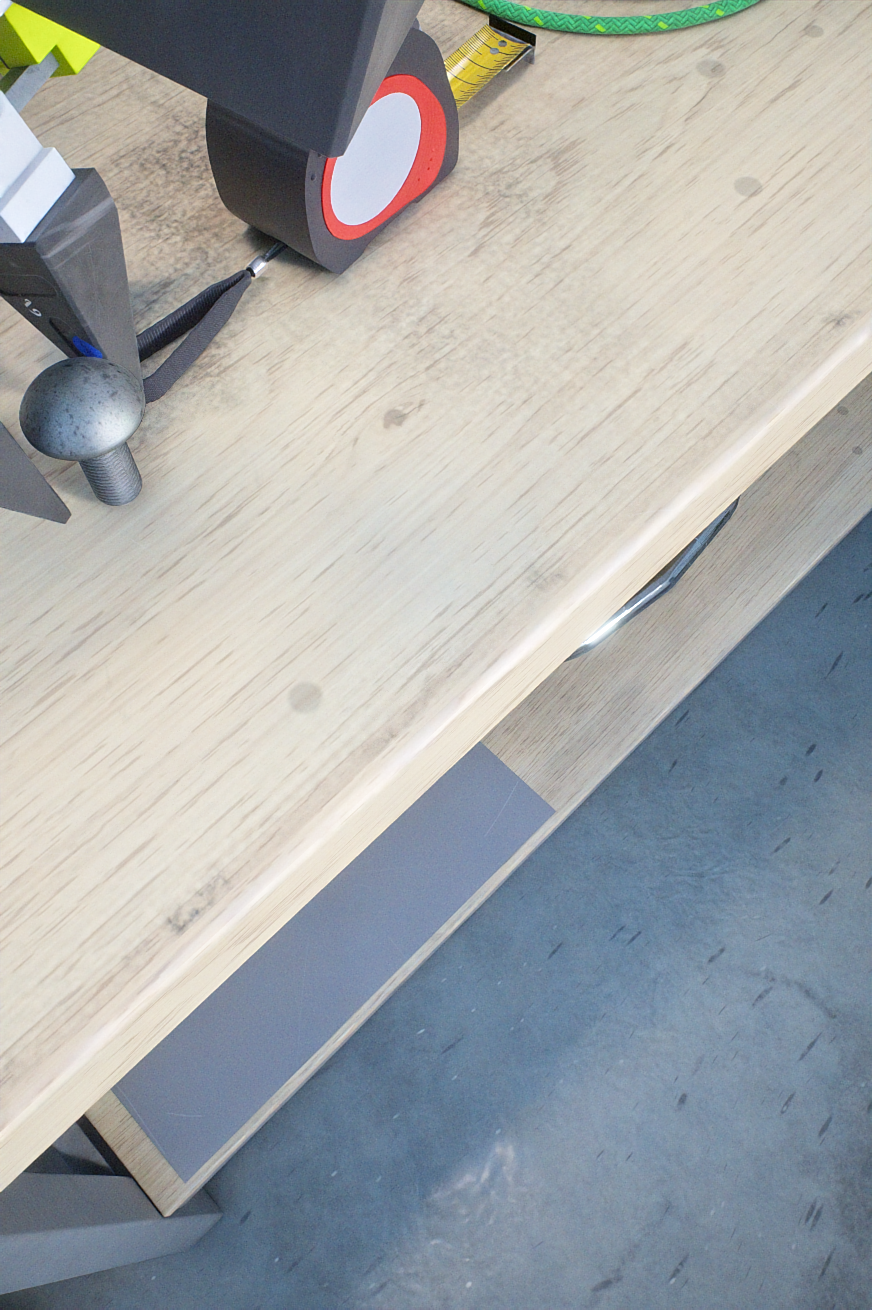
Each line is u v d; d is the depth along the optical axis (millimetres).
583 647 392
